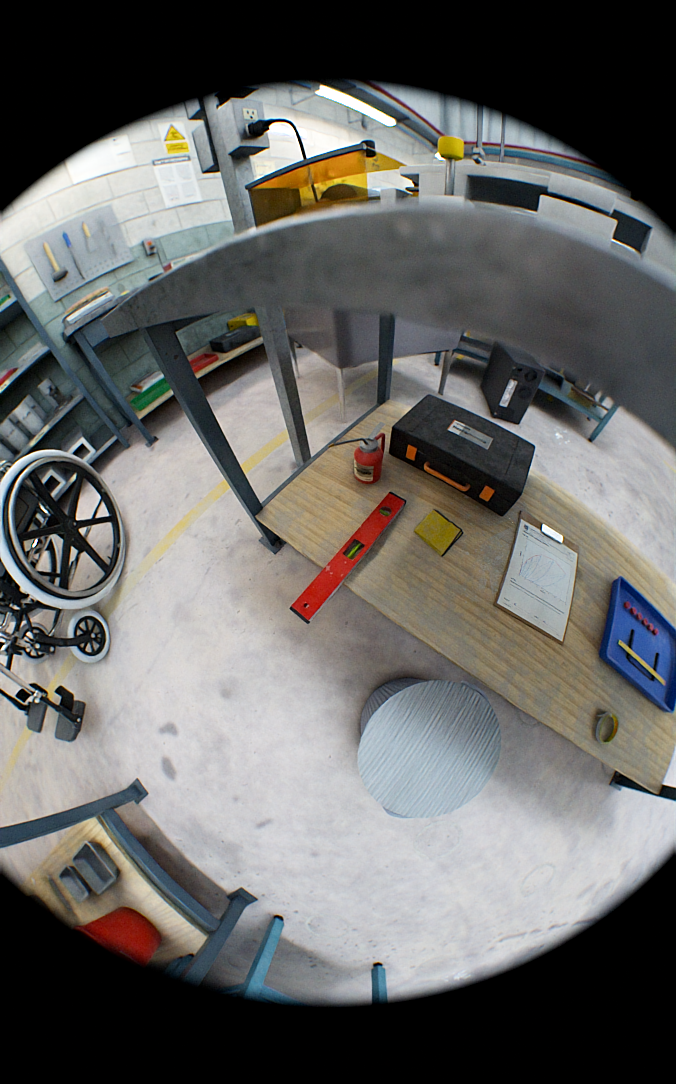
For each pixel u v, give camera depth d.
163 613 0.772
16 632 0.528
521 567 0.524
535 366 0.778
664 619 0.340
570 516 0.576
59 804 0.360
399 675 0.626
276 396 1.332
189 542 0.901
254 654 0.690
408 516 0.628
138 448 1.298
